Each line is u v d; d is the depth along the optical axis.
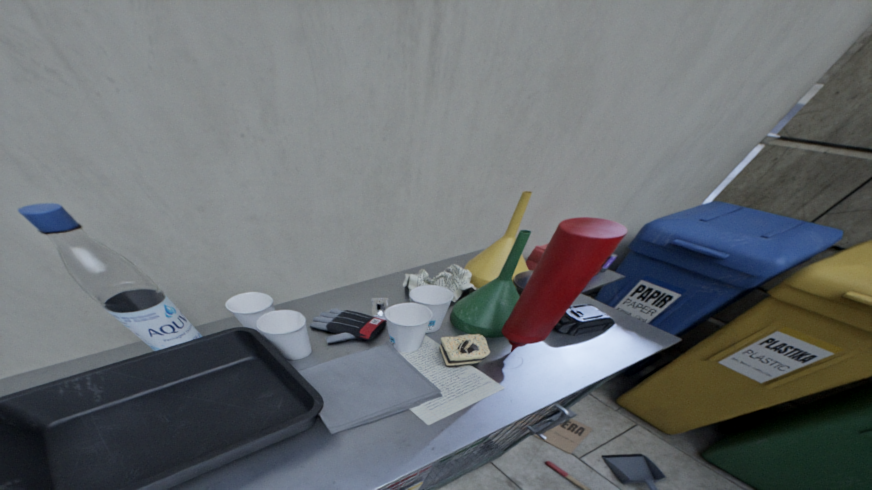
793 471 1.113
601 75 0.568
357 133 0.466
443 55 0.434
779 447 1.094
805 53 0.766
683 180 1.005
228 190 0.452
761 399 1.051
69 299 0.476
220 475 0.390
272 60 0.363
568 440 1.431
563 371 0.505
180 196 0.431
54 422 0.434
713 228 0.899
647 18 0.519
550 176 0.721
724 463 1.296
